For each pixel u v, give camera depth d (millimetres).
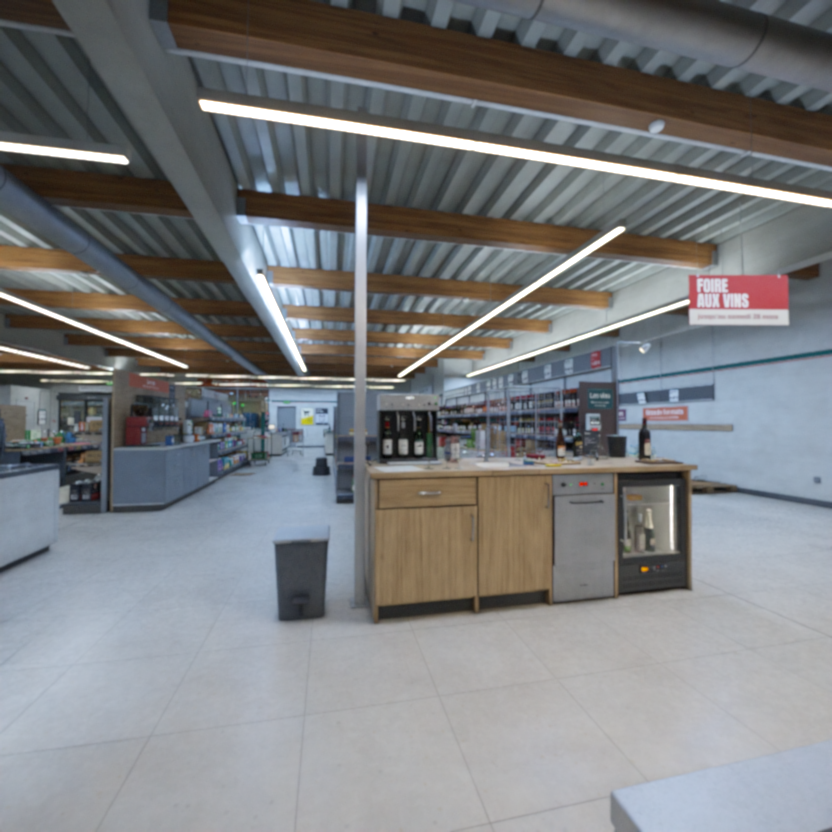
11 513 3335
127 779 1383
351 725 1645
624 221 3520
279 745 1540
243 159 3867
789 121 3124
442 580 2559
